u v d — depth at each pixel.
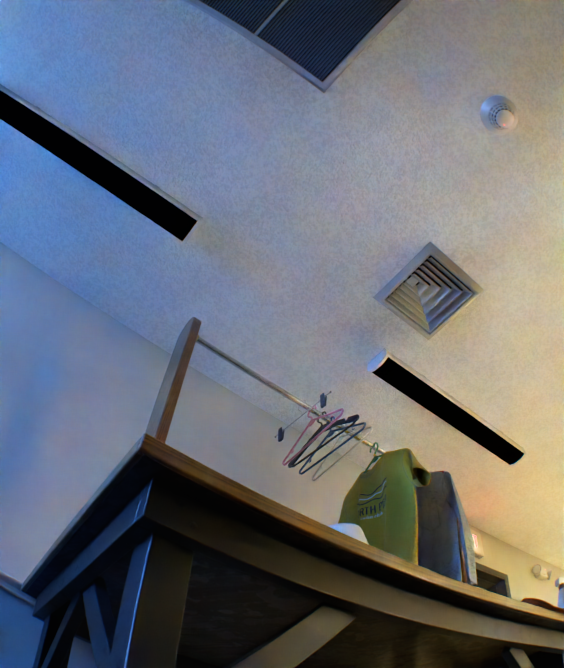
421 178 2.159
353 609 1.031
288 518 0.992
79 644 1.399
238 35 1.831
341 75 1.920
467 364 2.720
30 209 2.287
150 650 0.701
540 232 2.260
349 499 2.301
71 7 1.708
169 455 0.909
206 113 2.031
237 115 2.035
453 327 2.590
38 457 1.829
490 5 1.667
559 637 1.395
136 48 1.853
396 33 1.796
